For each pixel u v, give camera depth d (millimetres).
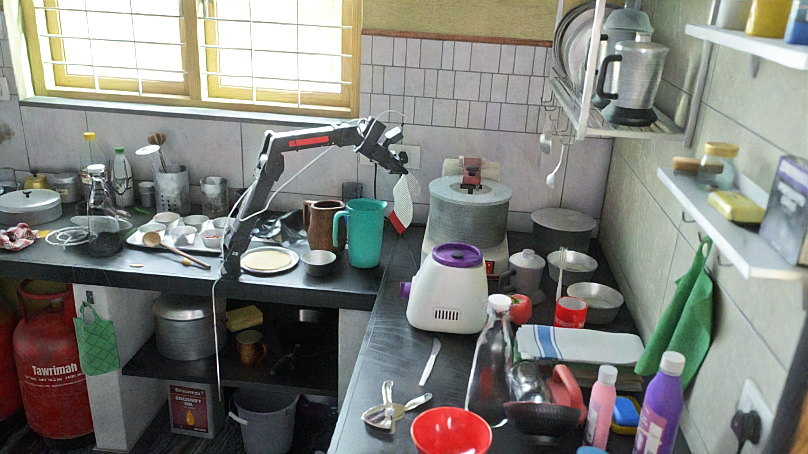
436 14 2246
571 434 1411
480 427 1338
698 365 1364
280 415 2377
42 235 2227
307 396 2639
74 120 2504
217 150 2493
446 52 2281
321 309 2677
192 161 2518
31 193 2392
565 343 1599
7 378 2433
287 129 2436
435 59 2293
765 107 1169
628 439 1405
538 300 1923
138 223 2373
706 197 1193
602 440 1309
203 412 2503
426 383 1555
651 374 1482
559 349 1575
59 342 2258
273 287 1984
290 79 2478
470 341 1741
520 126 2350
